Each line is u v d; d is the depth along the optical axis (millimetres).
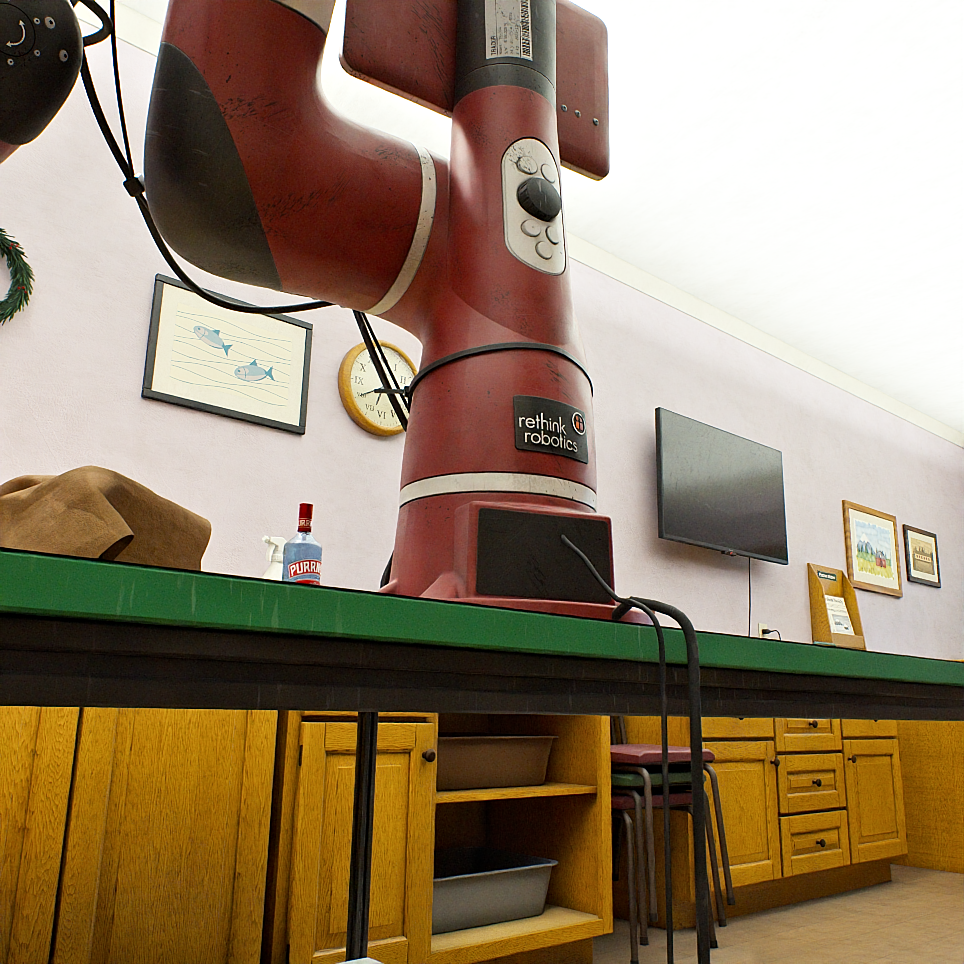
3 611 311
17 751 1622
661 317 4171
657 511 3907
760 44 2664
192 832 1803
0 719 1612
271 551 2444
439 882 2348
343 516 2834
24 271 2263
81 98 2492
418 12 696
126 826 1723
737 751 3270
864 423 5390
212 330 2623
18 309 2289
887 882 3993
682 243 3804
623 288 4013
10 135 528
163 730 1799
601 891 2571
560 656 497
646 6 2529
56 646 325
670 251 3872
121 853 1709
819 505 4862
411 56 685
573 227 3696
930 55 2694
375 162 647
